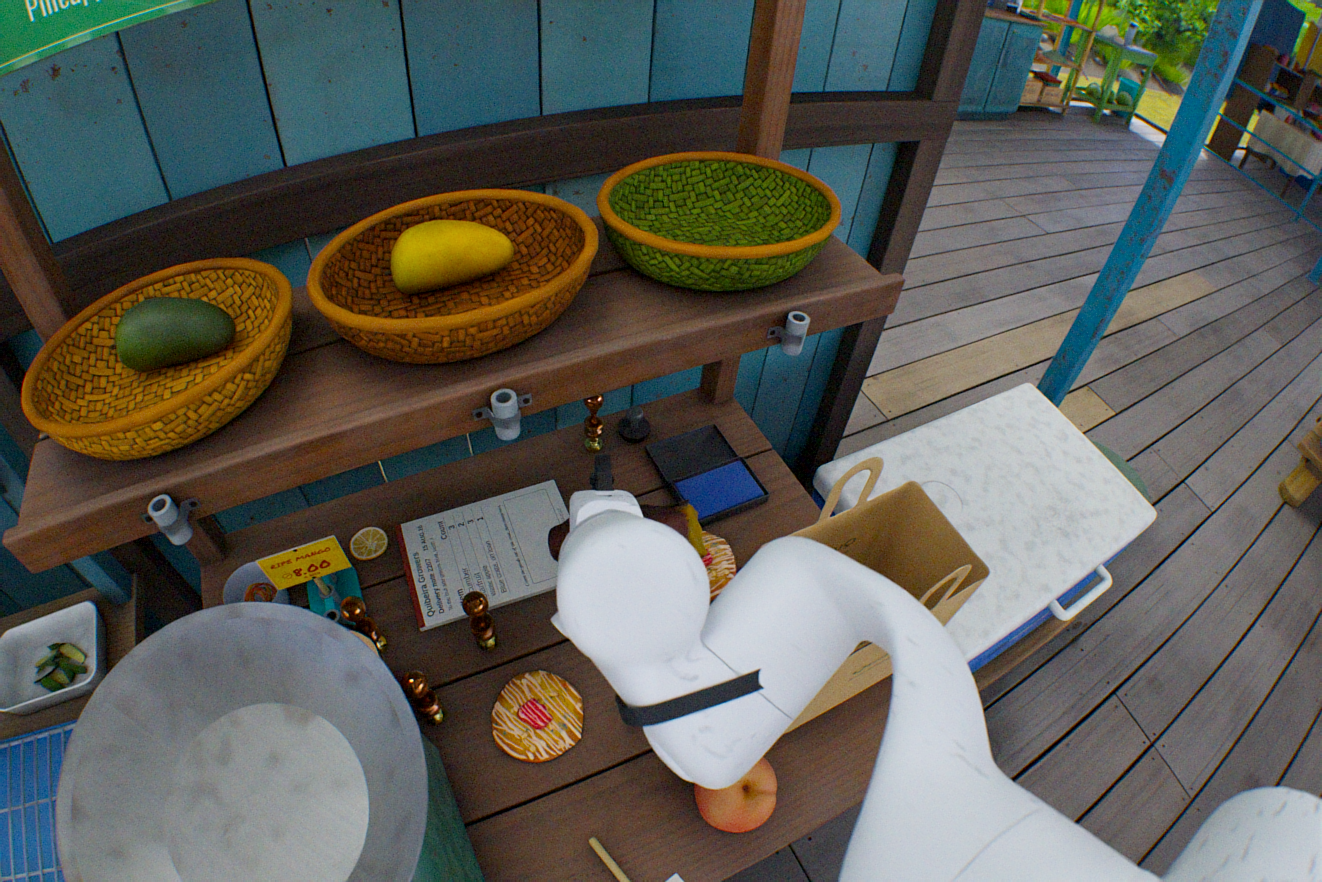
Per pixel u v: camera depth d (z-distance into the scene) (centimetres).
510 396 45.1
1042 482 102.3
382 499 80.9
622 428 89.7
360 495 81.1
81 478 38.1
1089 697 143.7
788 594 31.0
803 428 148.2
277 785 35.4
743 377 124.5
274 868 31.9
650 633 29.6
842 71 83.2
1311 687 139.7
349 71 57.5
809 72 81.3
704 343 51.4
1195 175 458.3
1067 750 134.4
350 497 80.8
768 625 30.7
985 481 101.7
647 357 49.7
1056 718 140.3
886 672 66.5
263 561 57.8
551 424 110.0
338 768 36.7
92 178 50.6
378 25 55.5
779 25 56.0
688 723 29.6
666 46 70.8
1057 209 342.3
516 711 62.7
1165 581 168.1
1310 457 177.8
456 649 68.2
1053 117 489.3
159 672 35.6
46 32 30.2
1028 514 97.4
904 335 239.6
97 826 28.4
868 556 73.0
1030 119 469.9
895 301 58.9
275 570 59.6
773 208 63.5
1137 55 460.9
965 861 16.6
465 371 47.2
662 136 75.0
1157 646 153.1
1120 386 230.6
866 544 69.4
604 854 54.2
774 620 30.7
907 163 97.7
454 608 70.7
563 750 61.2
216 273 47.0
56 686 58.9
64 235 52.5
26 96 41.3
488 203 54.9
